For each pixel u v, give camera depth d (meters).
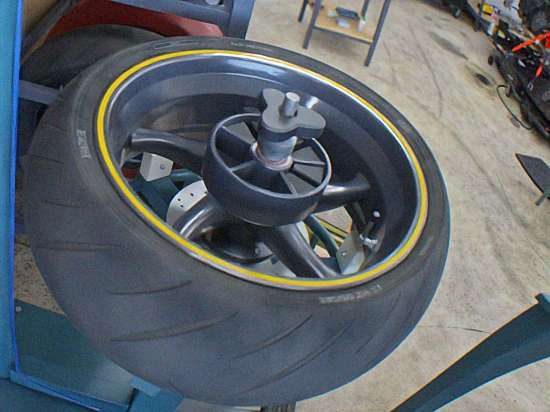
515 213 1.723
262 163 0.608
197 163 0.696
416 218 0.504
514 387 1.049
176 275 0.422
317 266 0.530
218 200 0.605
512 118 2.557
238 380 0.390
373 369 1.138
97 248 0.463
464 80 2.937
